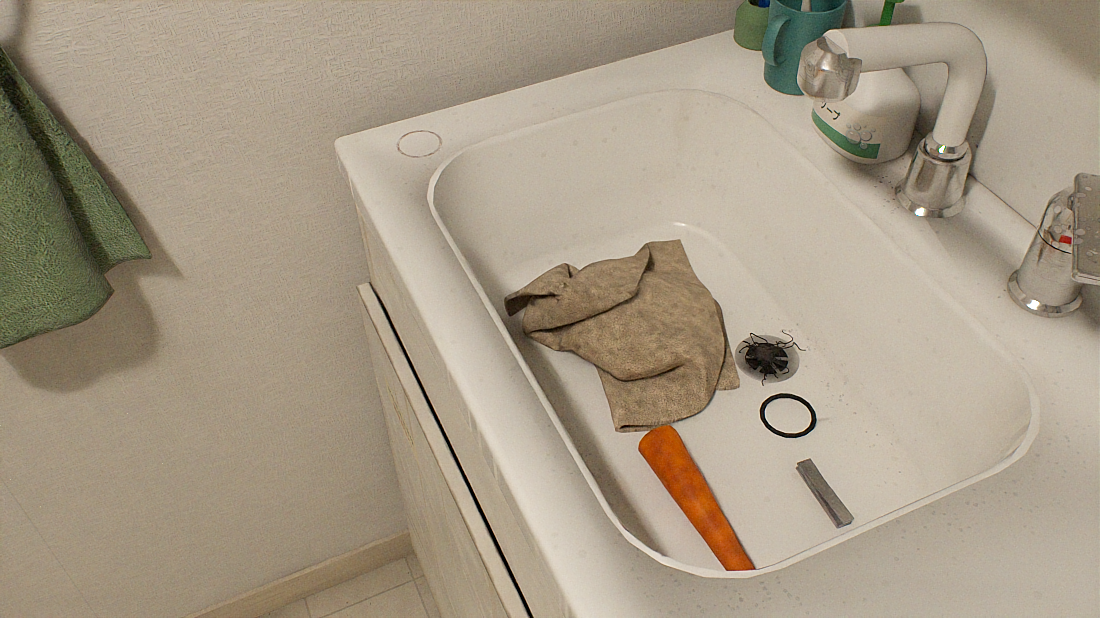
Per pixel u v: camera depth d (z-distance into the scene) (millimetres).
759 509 812
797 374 910
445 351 755
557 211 1002
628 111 979
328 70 946
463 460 882
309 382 1202
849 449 851
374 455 1342
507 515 767
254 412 1196
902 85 861
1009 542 631
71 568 1237
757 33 1013
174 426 1157
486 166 944
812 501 817
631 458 850
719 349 904
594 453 854
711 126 992
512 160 953
